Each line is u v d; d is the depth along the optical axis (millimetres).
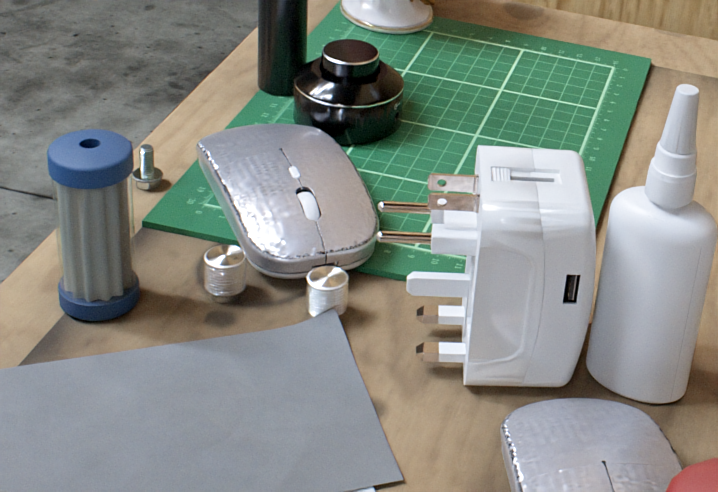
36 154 2287
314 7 747
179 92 2535
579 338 481
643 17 895
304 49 646
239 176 544
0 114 2380
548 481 424
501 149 485
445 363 501
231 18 2832
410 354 502
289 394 472
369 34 721
